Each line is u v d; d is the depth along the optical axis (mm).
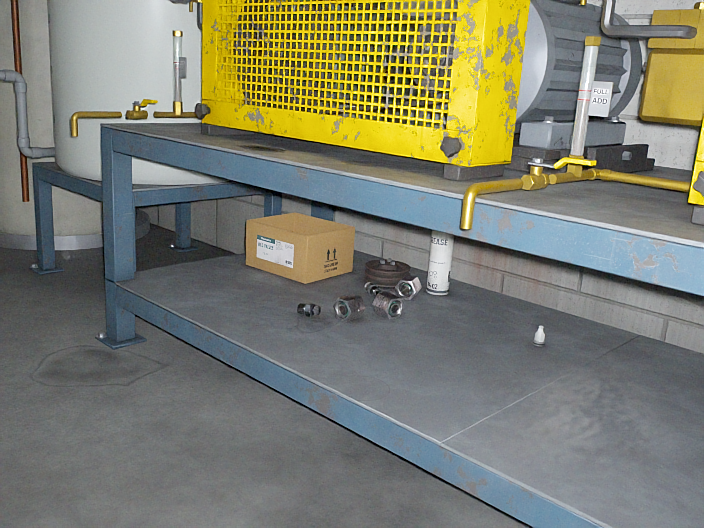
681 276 746
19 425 1300
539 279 1700
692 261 736
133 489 1129
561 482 933
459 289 1755
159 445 1262
